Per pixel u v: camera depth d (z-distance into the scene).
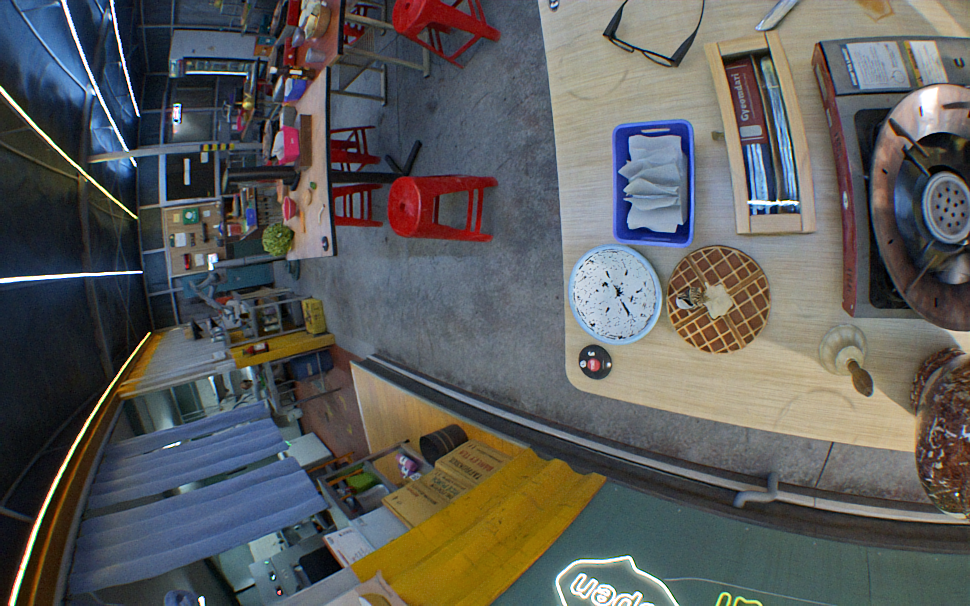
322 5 1.209
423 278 2.287
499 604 0.741
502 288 1.808
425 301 2.319
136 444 1.468
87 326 1.784
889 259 0.203
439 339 2.287
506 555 0.930
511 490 1.278
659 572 0.759
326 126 1.349
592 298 0.622
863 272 0.255
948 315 0.151
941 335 0.207
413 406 2.205
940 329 0.208
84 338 1.730
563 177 0.630
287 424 6.423
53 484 0.678
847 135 0.236
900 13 0.137
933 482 0.127
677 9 0.393
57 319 1.338
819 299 0.356
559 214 1.486
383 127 2.338
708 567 0.719
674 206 0.439
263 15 3.519
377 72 2.294
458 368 2.202
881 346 0.286
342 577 0.808
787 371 0.403
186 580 1.692
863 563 0.447
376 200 2.558
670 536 0.888
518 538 1.016
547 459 1.453
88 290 1.877
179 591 0.628
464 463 1.581
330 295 3.626
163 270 4.517
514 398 1.896
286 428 6.403
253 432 1.881
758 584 0.589
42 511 0.495
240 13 3.252
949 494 0.101
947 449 0.118
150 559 0.719
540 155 1.488
